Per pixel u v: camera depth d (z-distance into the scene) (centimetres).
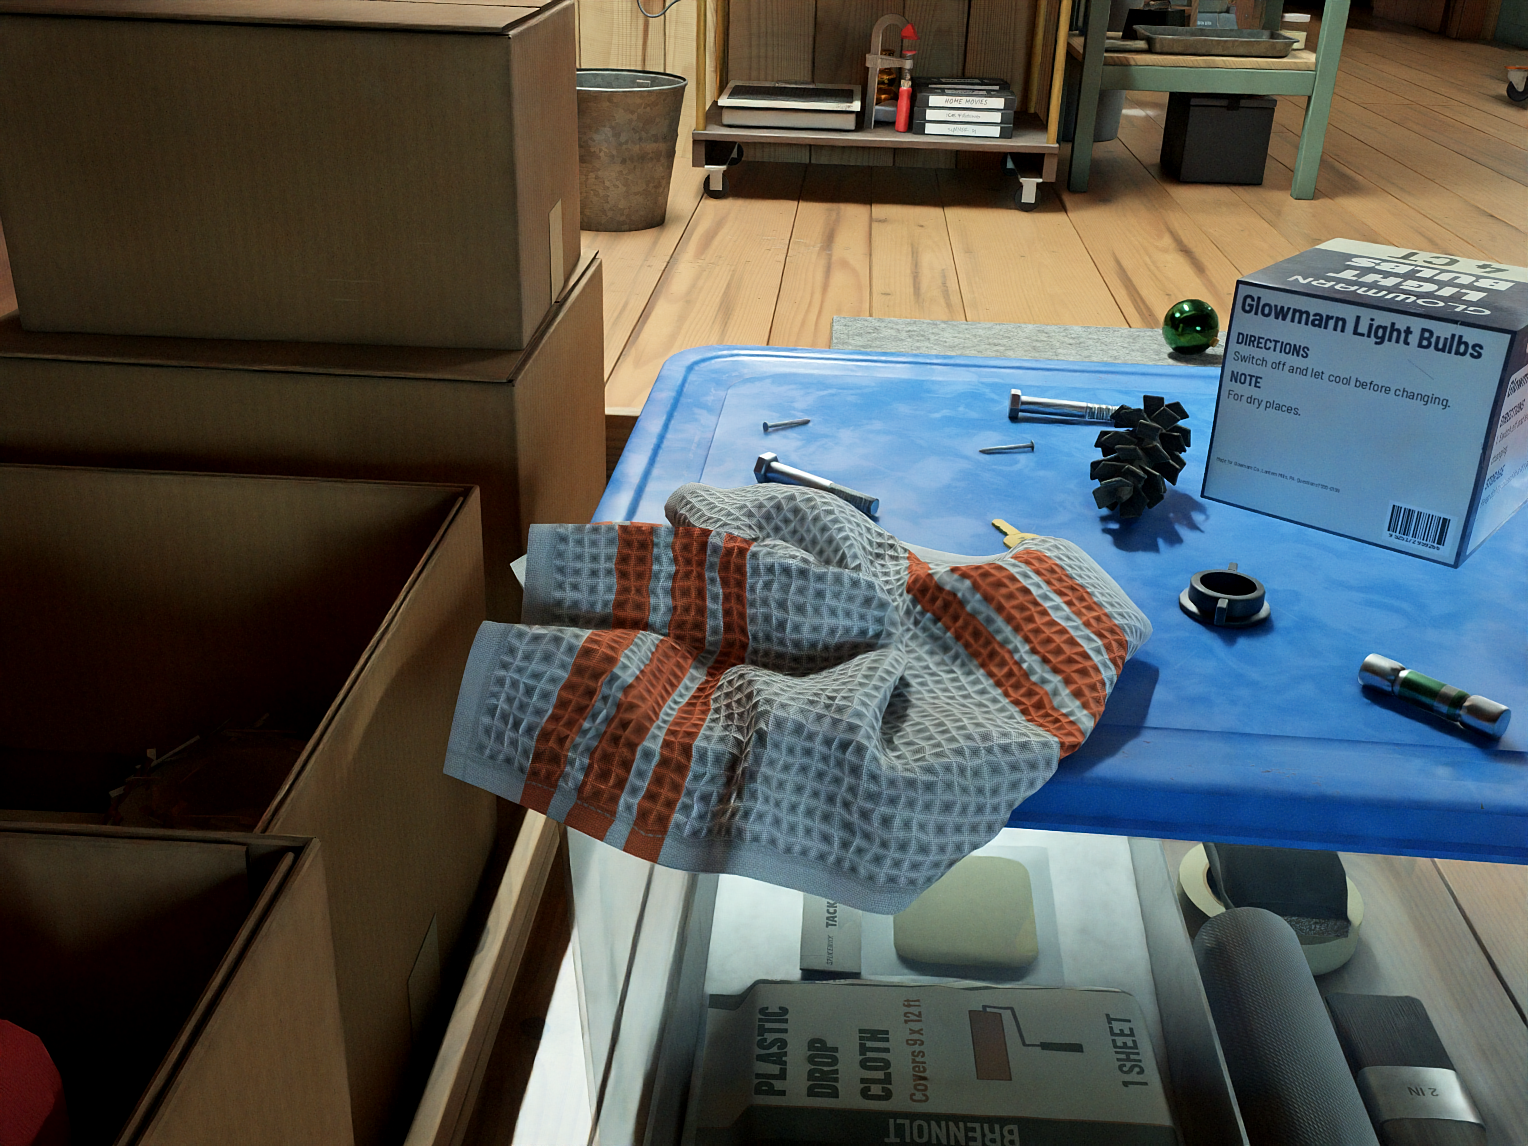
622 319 213.4
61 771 84.4
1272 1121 72.1
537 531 60.1
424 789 67.5
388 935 62.8
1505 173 338.4
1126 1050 76.2
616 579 59.8
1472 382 65.7
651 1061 81.6
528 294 86.8
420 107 80.8
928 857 49.7
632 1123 77.6
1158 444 74.8
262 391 84.0
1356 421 69.4
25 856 36.3
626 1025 84.0
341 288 85.2
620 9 319.4
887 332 166.4
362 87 80.5
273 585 78.0
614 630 56.0
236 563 77.6
